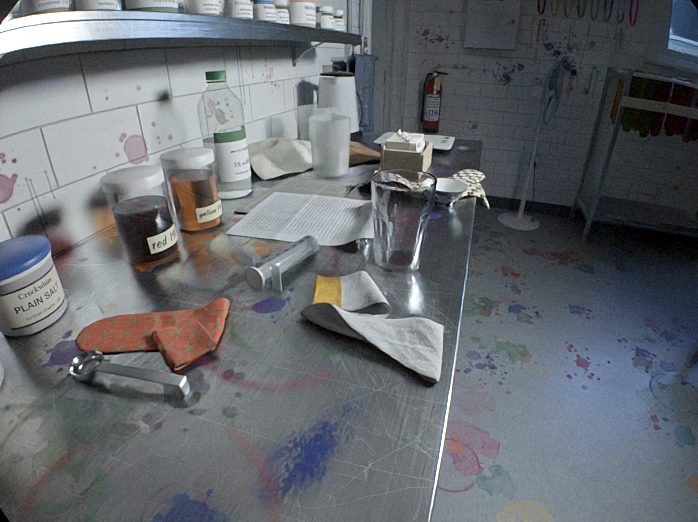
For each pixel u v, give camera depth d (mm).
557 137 2758
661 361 1567
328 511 247
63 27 330
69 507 233
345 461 281
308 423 311
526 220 2870
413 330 393
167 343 381
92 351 354
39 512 224
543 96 2391
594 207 2441
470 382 1499
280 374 358
